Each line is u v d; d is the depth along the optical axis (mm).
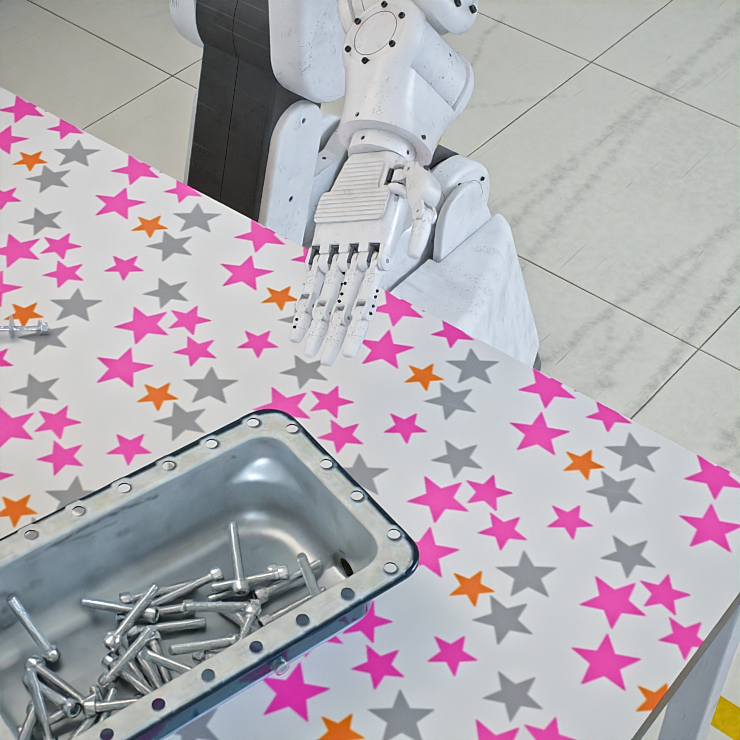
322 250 1198
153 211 1448
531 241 2656
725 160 2844
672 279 2594
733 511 1200
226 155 1728
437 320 1350
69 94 2933
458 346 1326
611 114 2941
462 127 2895
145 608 1092
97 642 1091
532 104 2957
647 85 3016
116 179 1482
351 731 1046
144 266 1390
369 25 1220
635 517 1192
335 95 1672
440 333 1338
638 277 2595
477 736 1046
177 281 1377
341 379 1292
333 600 1025
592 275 2595
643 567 1157
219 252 1408
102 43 3064
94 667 1075
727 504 1205
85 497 1086
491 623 1115
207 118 1725
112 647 1063
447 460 1229
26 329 1311
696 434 2333
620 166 2821
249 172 1716
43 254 1398
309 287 1196
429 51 1209
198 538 1152
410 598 1129
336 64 1645
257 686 1070
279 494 1155
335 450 1233
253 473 1148
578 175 2797
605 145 2867
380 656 1091
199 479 1122
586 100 2972
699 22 3190
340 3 1269
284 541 1161
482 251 2043
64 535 1063
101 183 1476
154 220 1438
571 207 2728
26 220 1432
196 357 1306
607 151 2853
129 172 1490
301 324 1185
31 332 1323
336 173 2085
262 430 1136
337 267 1188
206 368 1297
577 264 2615
